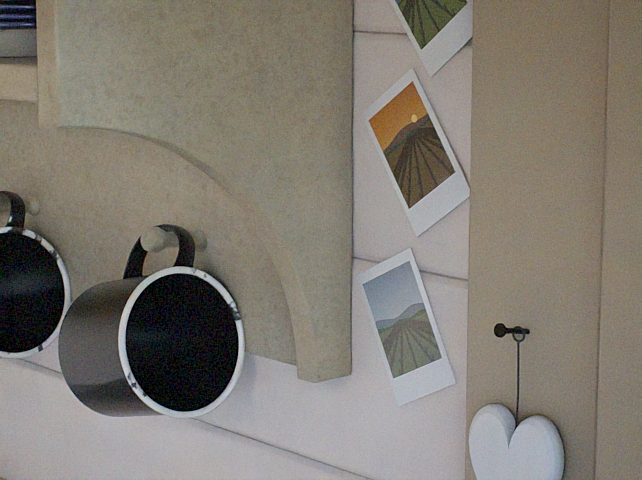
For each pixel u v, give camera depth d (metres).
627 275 0.807
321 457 1.055
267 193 0.953
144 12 0.877
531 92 0.863
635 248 0.801
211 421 1.141
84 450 1.269
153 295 1.125
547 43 0.851
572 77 0.841
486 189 0.895
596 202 0.839
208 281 1.065
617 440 0.823
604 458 0.831
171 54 0.893
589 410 0.858
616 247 0.810
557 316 0.867
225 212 1.078
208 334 1.104
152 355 1.126
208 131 0.917
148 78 0.884
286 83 0.952
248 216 0.967
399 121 0.962
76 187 1.209
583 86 0.836
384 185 0.982
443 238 0.951
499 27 0.874
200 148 0.915
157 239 1.068
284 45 0.947
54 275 1.239
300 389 1.062
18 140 1.263
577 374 0.862
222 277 1.089
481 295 0.907
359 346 1.015
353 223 1.007
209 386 1.084
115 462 1.238
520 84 0.868
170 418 1.178
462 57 0.922
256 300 1.065
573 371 0.863
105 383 1.045
